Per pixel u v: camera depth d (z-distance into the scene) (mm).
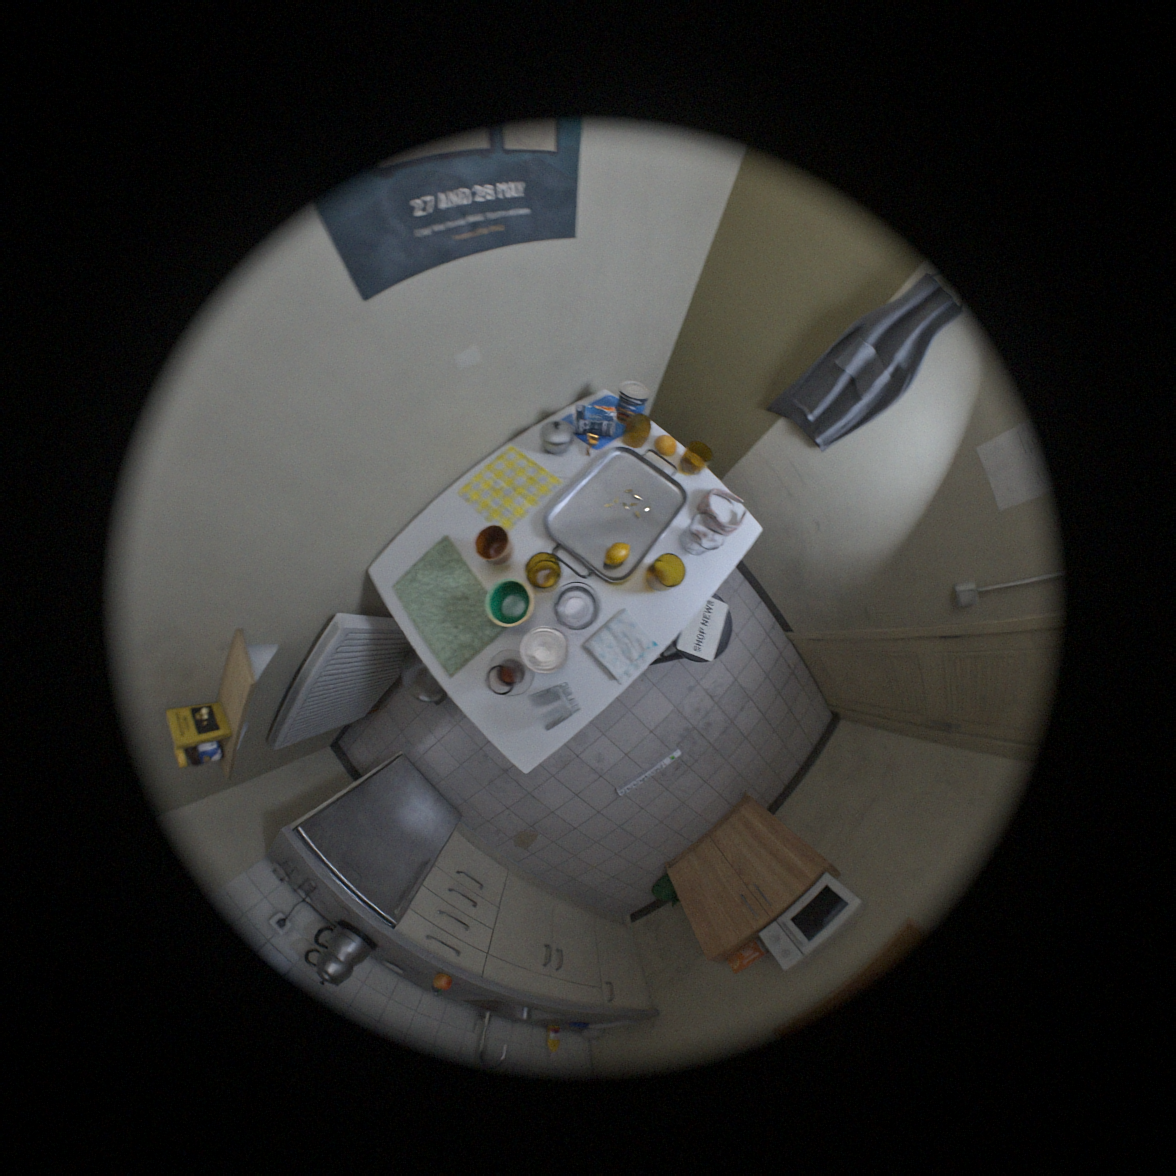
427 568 538
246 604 230
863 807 569
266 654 309
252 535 192
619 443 620
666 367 735
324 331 96
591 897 1002
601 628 546
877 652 703
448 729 1157
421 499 540
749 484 897
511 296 237
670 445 592
